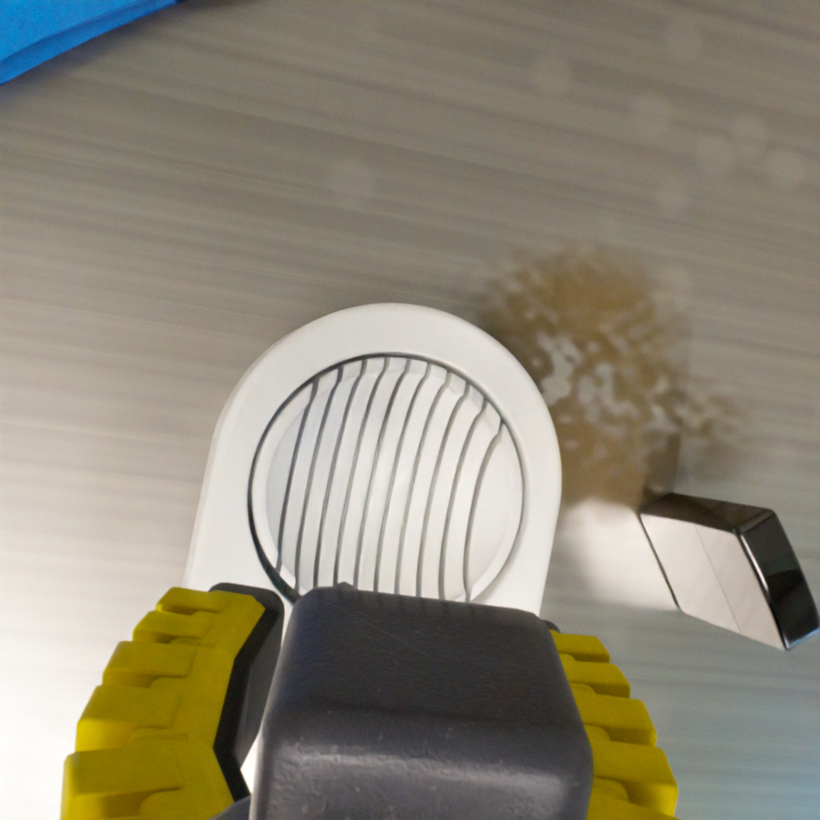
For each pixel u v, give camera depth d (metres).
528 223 0.311
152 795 0.117
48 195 0.275
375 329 0.273
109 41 0.279
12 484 0.273
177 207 0.284
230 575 0.264
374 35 0.298
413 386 0.284
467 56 0.306
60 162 0.276
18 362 0.273
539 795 0.069
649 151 0.322
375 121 0.298
